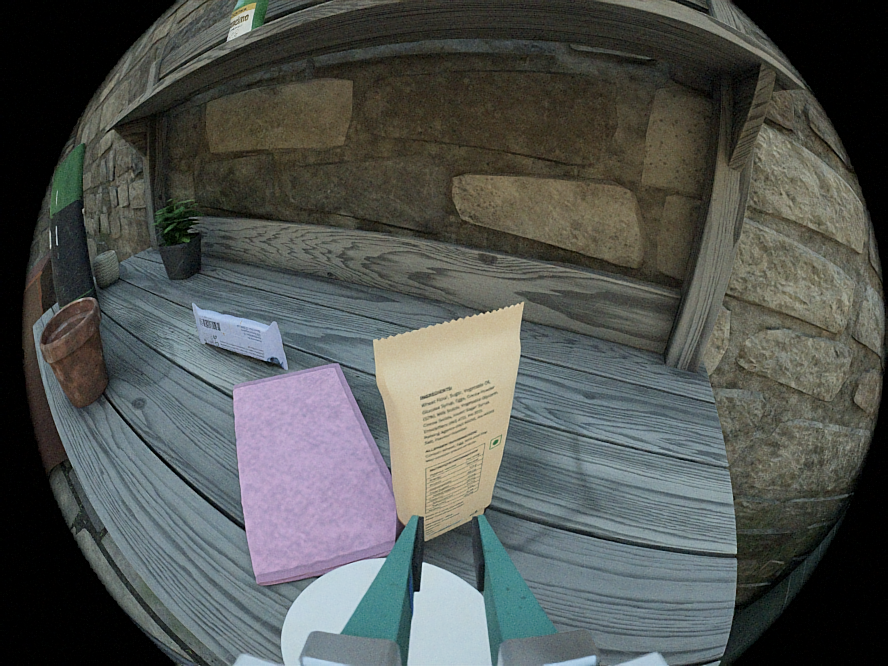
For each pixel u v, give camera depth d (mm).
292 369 423
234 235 710
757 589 664
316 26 314
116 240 1106
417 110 508
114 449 269
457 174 542
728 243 369
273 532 238
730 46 182
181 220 584
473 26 346
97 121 894
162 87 403
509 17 298
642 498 287
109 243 1157
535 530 264
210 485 268
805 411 459
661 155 415
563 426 368
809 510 505
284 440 321
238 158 667
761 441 521
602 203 472
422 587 155
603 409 391
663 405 397
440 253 556
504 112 467
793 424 473
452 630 135
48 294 833
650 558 233
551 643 54
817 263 361
